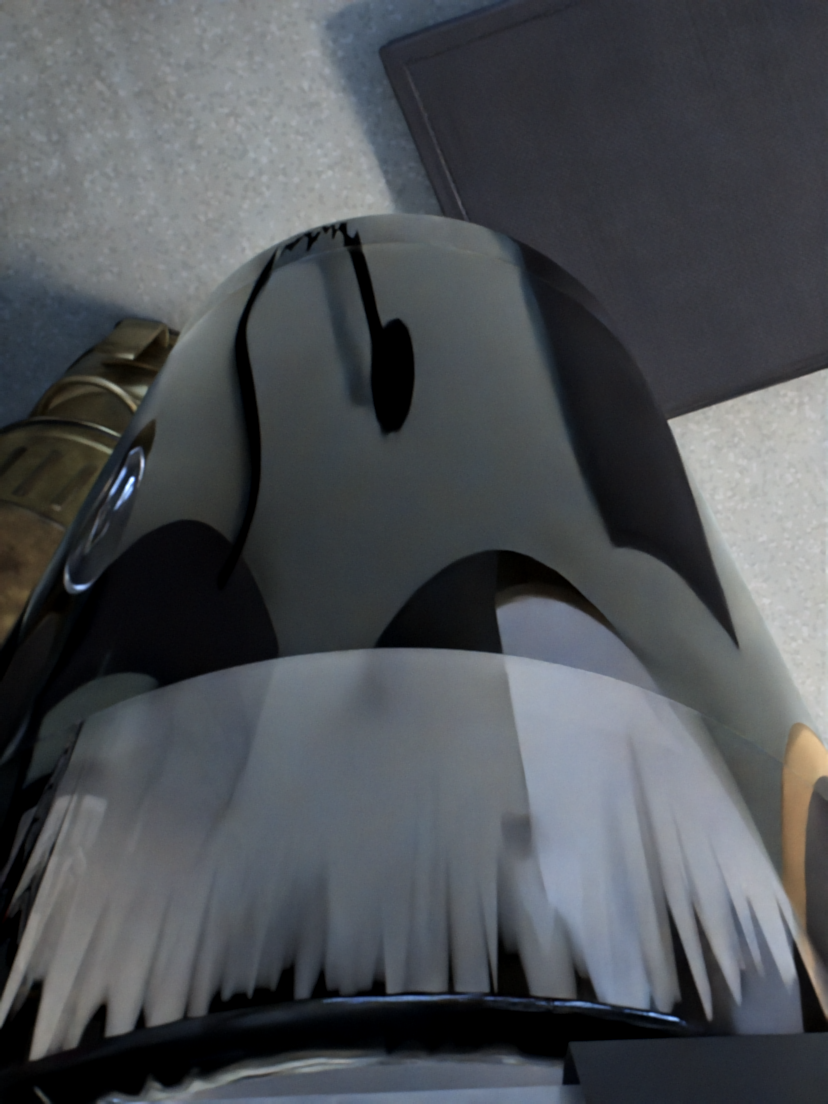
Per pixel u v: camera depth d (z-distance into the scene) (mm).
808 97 397
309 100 408
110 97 407
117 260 421
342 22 401
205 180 414
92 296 425
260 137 411
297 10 400
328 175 414
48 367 432
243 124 409
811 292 414
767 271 412
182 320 427
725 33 391
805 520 450
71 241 420
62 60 403
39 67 404
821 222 408
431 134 399
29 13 399
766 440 442
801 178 404
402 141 412
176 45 402
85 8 399
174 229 419
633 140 400
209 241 420
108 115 408
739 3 389
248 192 416
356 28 402
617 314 416
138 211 417
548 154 401
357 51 403
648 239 409
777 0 388
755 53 393
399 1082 109
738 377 422
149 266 422
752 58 393
